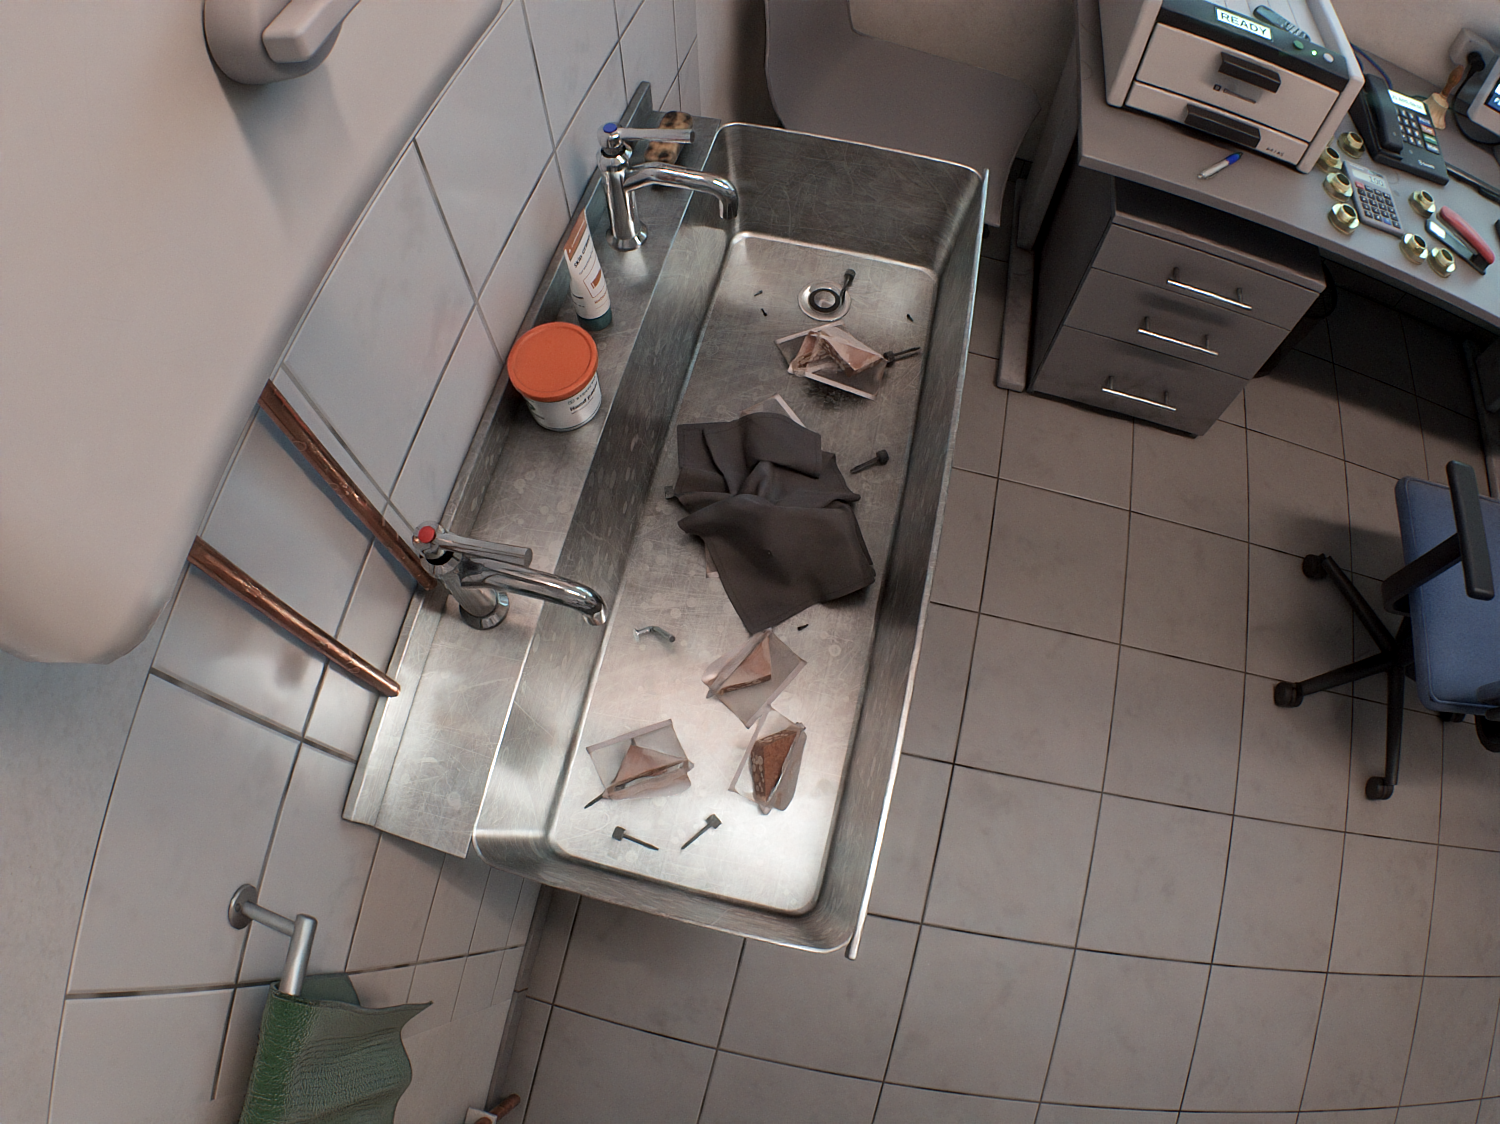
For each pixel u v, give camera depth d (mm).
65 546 139
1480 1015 1325
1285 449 1834
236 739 510
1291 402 1884
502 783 766
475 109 628
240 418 194
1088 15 1323
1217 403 1672
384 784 727
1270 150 1165
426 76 225
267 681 540
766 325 1132
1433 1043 1316
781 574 981
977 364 1898
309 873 632
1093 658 1654
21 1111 291
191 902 470
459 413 765
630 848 895
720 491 1037
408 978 879
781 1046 1396
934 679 1641
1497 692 995
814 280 1160
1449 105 1336
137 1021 408
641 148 1010
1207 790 1553
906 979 1439
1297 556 1735
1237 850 1507
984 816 1545
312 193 192
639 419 964
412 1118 934
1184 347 1492
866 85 1620
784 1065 1382
